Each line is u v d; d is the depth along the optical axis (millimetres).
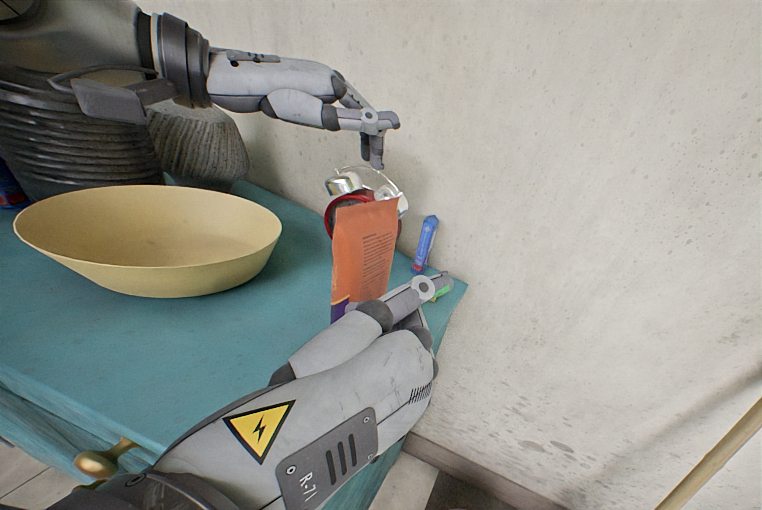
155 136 382
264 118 513
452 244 539
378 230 243
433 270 539
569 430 721
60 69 190
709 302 463
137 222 332
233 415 96
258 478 92
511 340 621
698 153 370
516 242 502
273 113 251
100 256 297
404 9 377
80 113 275
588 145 398
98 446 334
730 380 524
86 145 288
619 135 383
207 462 86
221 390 246
